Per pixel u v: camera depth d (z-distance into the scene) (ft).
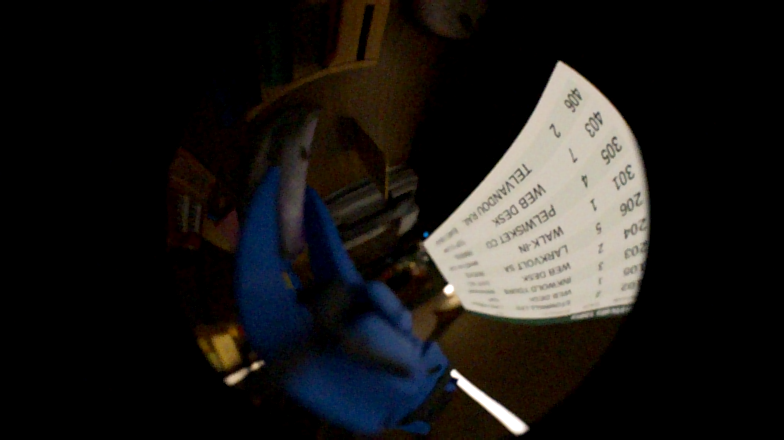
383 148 0.596
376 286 0.169
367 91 0.296
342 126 0.377
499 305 0.661
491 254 0.622
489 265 0.663
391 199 0.774
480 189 0.534
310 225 0.194
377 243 2.028
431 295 17.735
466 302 1.112
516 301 0.501
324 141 0.384
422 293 17.094
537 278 0.354
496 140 0.352
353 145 0.485
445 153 0.787
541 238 0.320
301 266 1.119
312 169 0.450
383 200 0.814
